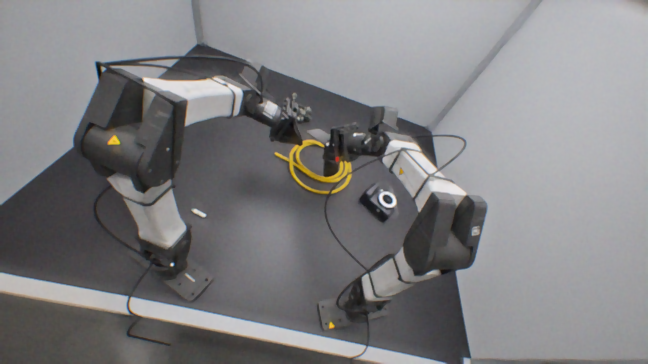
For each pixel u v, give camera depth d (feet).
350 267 2.404
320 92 3.940
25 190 1.951
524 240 2.100
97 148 0.965
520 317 1.951
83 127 0.956
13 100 1.731
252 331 1.875
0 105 1.670
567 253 1.776
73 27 1.962
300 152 3.065
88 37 2.095
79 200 2.019
